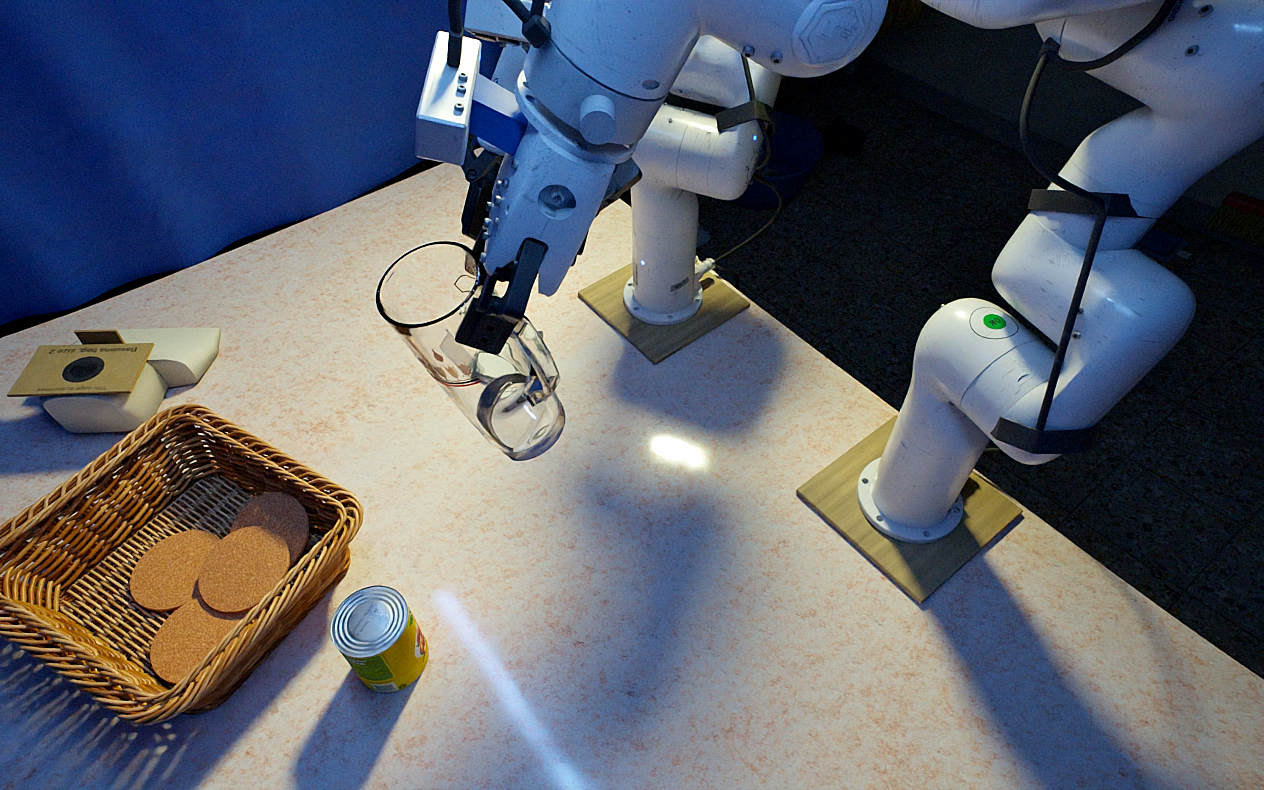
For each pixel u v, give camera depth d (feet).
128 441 3.139
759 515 3.266
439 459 3.465
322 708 2.804
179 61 3.725
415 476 3.410
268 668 2.897
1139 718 2.766
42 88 3.494
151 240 4.100
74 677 2.560
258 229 4.442
